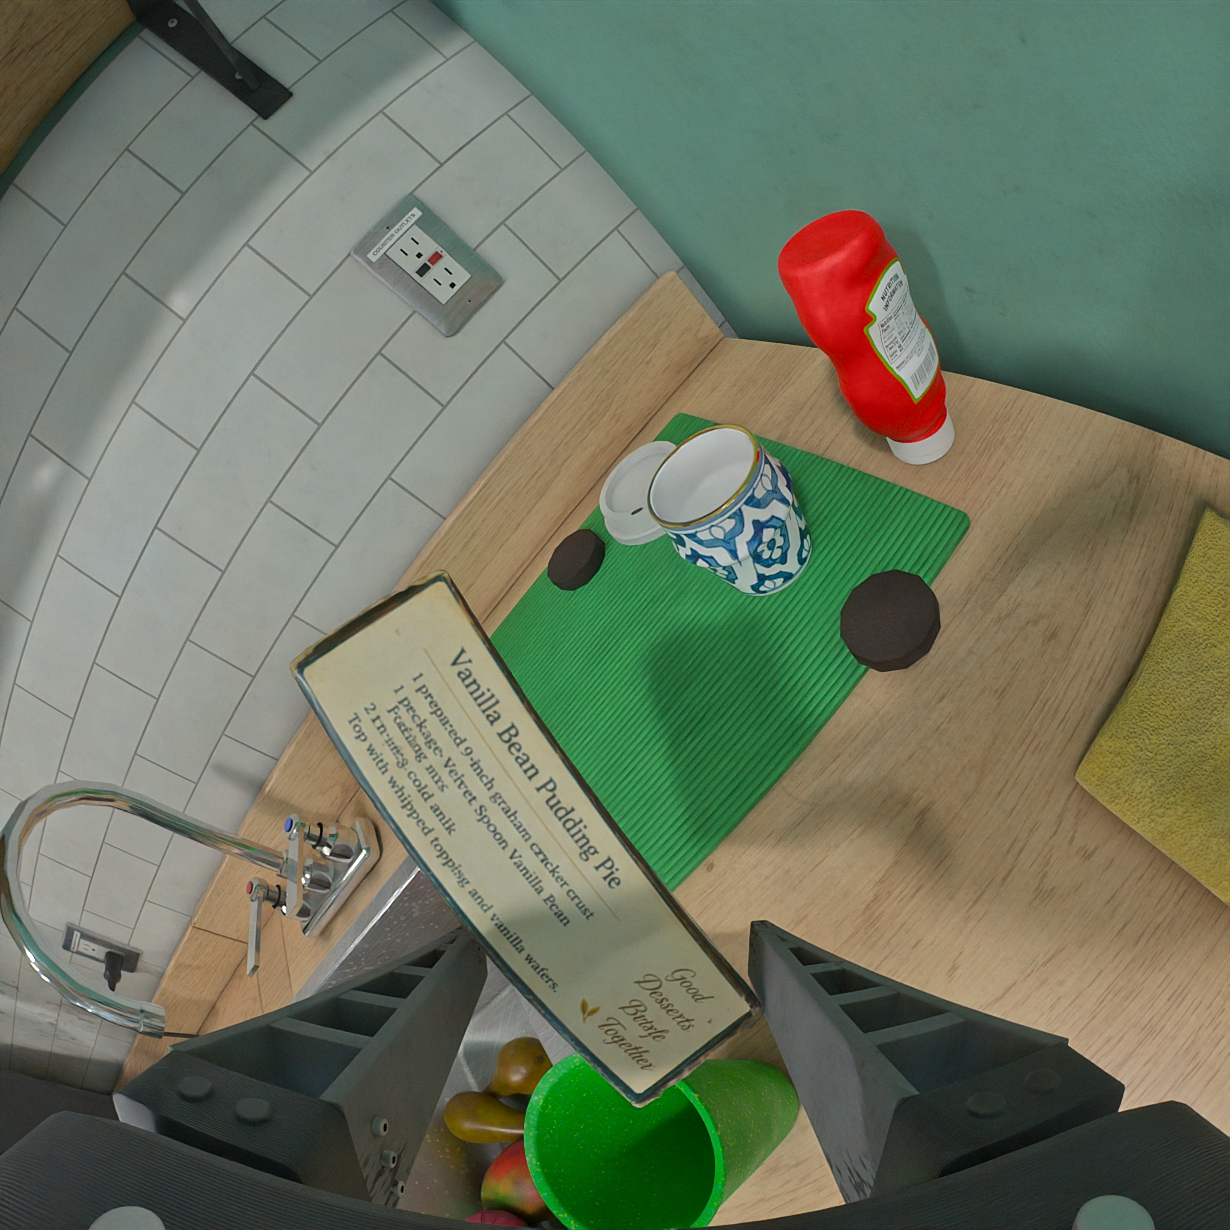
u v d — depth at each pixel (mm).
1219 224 114
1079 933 157
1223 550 162
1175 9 61
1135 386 232
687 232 453
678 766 328
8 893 183
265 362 377
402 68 309
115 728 410
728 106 276
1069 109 131
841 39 179
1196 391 192
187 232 295
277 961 507
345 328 398
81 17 129
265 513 426
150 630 404
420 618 96
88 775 405
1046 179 175
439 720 93
